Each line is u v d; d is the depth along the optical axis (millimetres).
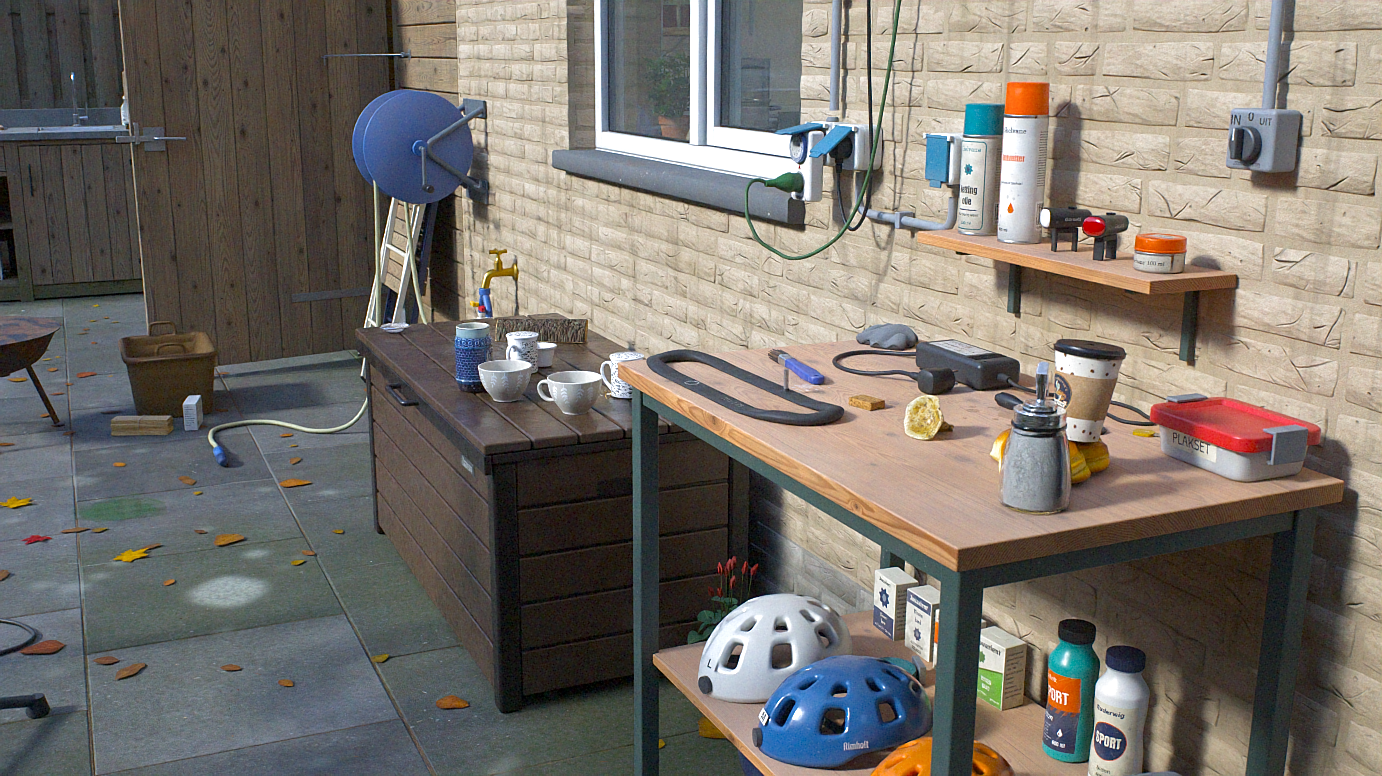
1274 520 1621
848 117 2612
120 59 8067
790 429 1836
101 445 4804
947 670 1469
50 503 4187
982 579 1446
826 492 1636
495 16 4588
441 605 3288
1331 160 1629
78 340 6530
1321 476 1640
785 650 2336
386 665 3098
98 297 7659
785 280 2911
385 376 3508
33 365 6010
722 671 2151
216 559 3733
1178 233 1864
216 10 5523
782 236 2896
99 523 4014
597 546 2883
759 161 3142
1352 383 1631
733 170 3268
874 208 2564
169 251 5612
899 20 2427
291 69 5743
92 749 2721
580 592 2886
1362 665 1659
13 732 2779
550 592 2855
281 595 3490
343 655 3148
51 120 7890
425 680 3025
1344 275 1627
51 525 3993
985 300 2279
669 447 2895
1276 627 1676
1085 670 1927
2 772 2624
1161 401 1930
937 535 1437
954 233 2151
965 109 2106
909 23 2400
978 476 1636
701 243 3274
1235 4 1735
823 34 2666
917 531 1463
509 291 4736
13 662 3097
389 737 2772
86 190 7520
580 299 4091
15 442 4833
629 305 3737
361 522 4034
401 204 6104
